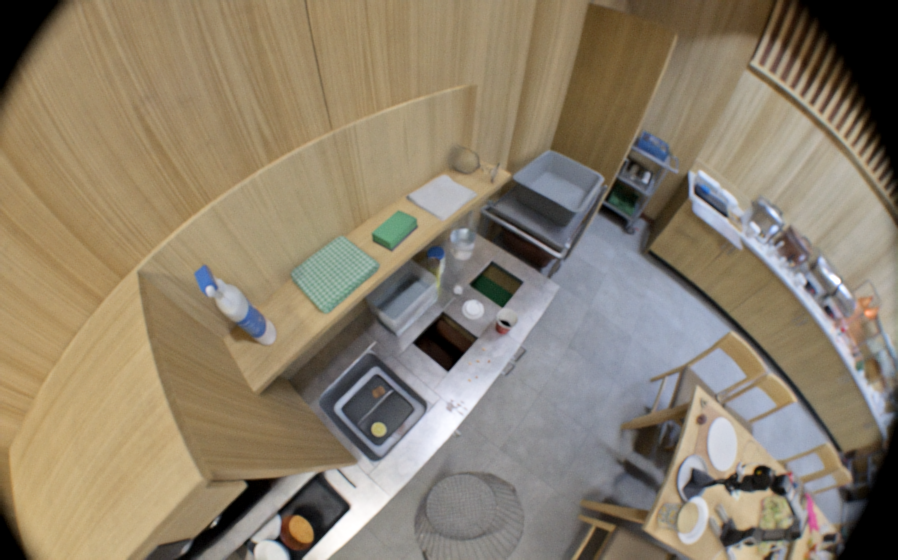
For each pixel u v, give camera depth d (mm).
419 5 387
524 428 1532
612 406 1570
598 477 1329
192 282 406
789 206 1126
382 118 539
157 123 221
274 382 676
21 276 112
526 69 833
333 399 913
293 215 527
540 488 1329
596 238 2409
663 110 1675
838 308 772
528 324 972
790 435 1127
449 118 705
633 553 753
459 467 1420
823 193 738
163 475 157
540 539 1158
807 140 670
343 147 516
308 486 670
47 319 169
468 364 894
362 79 448
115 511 119
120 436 166
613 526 887
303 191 510
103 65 103
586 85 1139
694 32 932
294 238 566
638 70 873
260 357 516
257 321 471
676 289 2096
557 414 1568
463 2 441
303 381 854
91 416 168
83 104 110
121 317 248
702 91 1260
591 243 2368
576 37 917
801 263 1044
